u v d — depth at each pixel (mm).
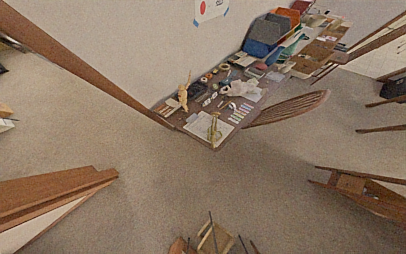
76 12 216
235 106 617
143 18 300
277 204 1000
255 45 831
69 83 1728
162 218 950
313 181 1042
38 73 1835
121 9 257
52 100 1563
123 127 1365
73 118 1423
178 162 1170
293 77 1810
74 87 1687
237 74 806
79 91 1649
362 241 887
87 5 219
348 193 791
